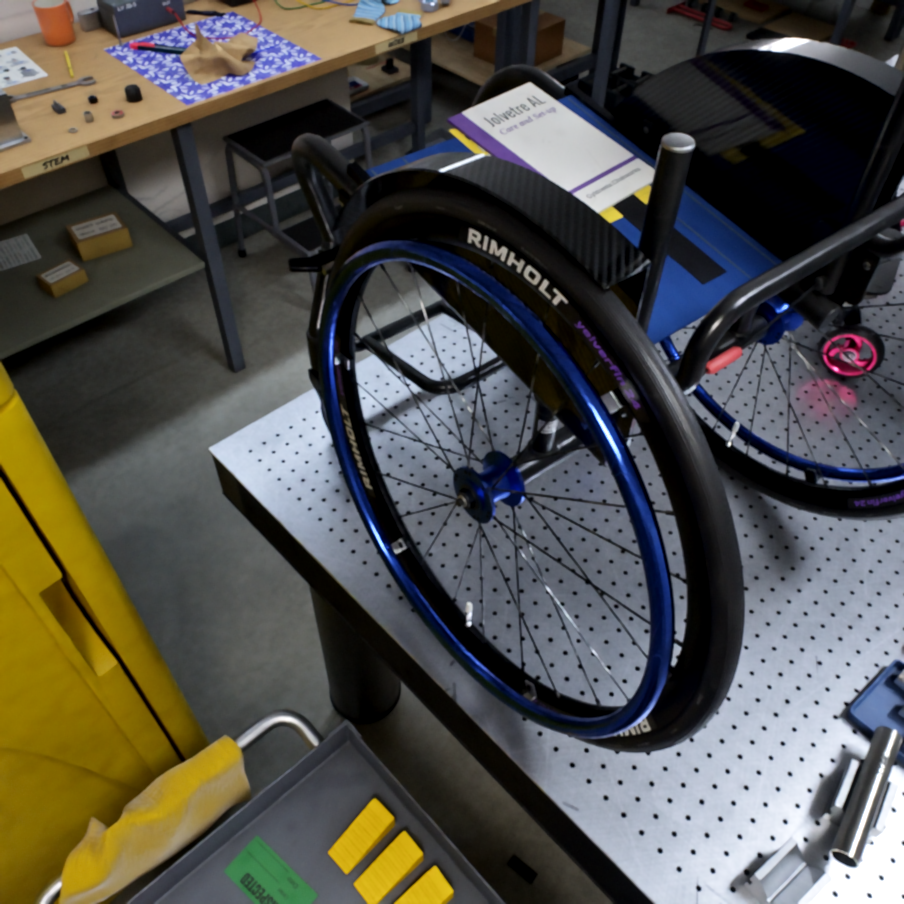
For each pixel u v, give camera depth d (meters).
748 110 0.870
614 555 1.141
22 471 0.902
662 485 1.227
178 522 2.209
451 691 1.003
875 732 0.931
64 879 1.055
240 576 2.099
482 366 1.202
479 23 3.550
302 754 1.797
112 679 1.213
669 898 0.855
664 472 0.602
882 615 1.085
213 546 2.159
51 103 1.957
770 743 0.967
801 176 0.856
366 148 2.791
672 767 0.946
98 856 1.071
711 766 0.947
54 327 2.090
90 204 2.470
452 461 1.252
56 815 1.348
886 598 1.102
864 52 4.325
